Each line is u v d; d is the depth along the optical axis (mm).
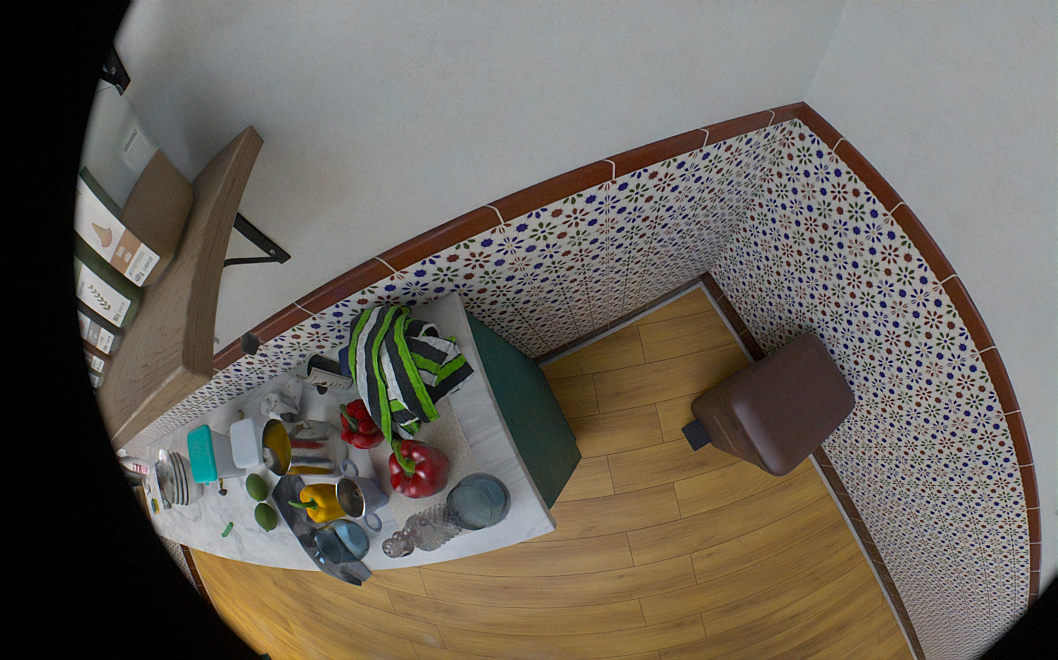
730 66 449
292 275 307
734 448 889
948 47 273
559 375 1315
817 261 808
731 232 1158
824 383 757
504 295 681
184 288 66
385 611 524
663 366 1353
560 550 905
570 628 675
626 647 618
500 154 387
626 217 674
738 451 862
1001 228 293
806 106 632
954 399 431
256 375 363
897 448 627
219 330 240
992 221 310
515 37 270
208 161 127
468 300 619
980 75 240
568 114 391
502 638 593
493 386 541
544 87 339
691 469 1115
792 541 893
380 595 580
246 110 139
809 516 952
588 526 974
